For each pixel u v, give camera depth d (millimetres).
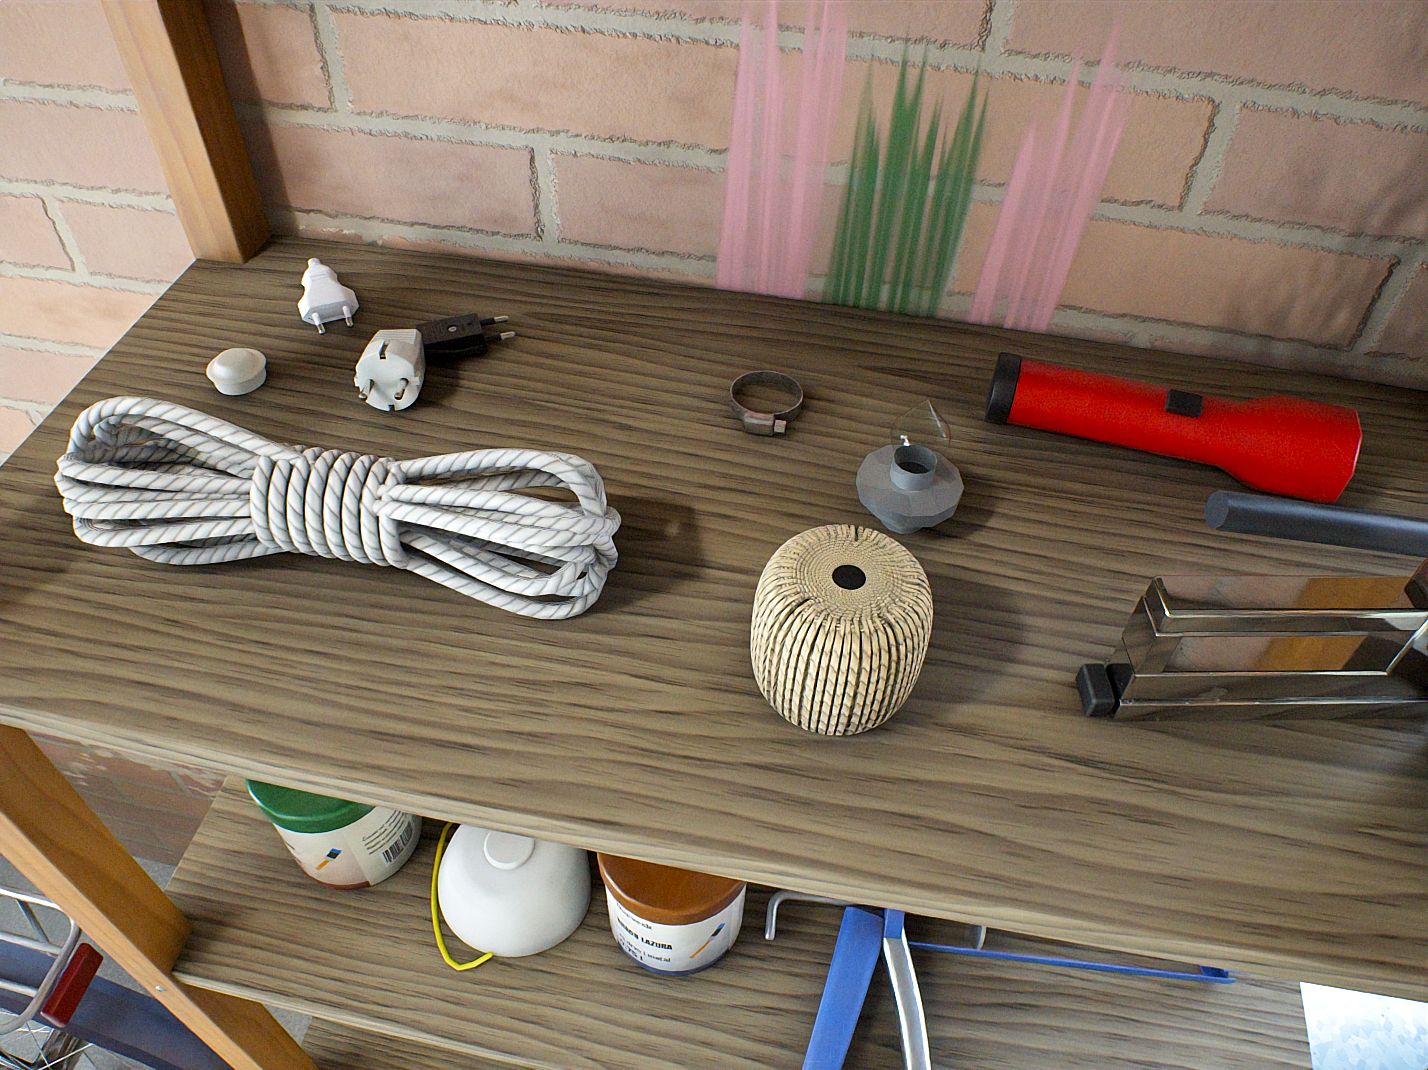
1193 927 401
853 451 583
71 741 1465
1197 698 456
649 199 660
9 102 695
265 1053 905
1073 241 620
